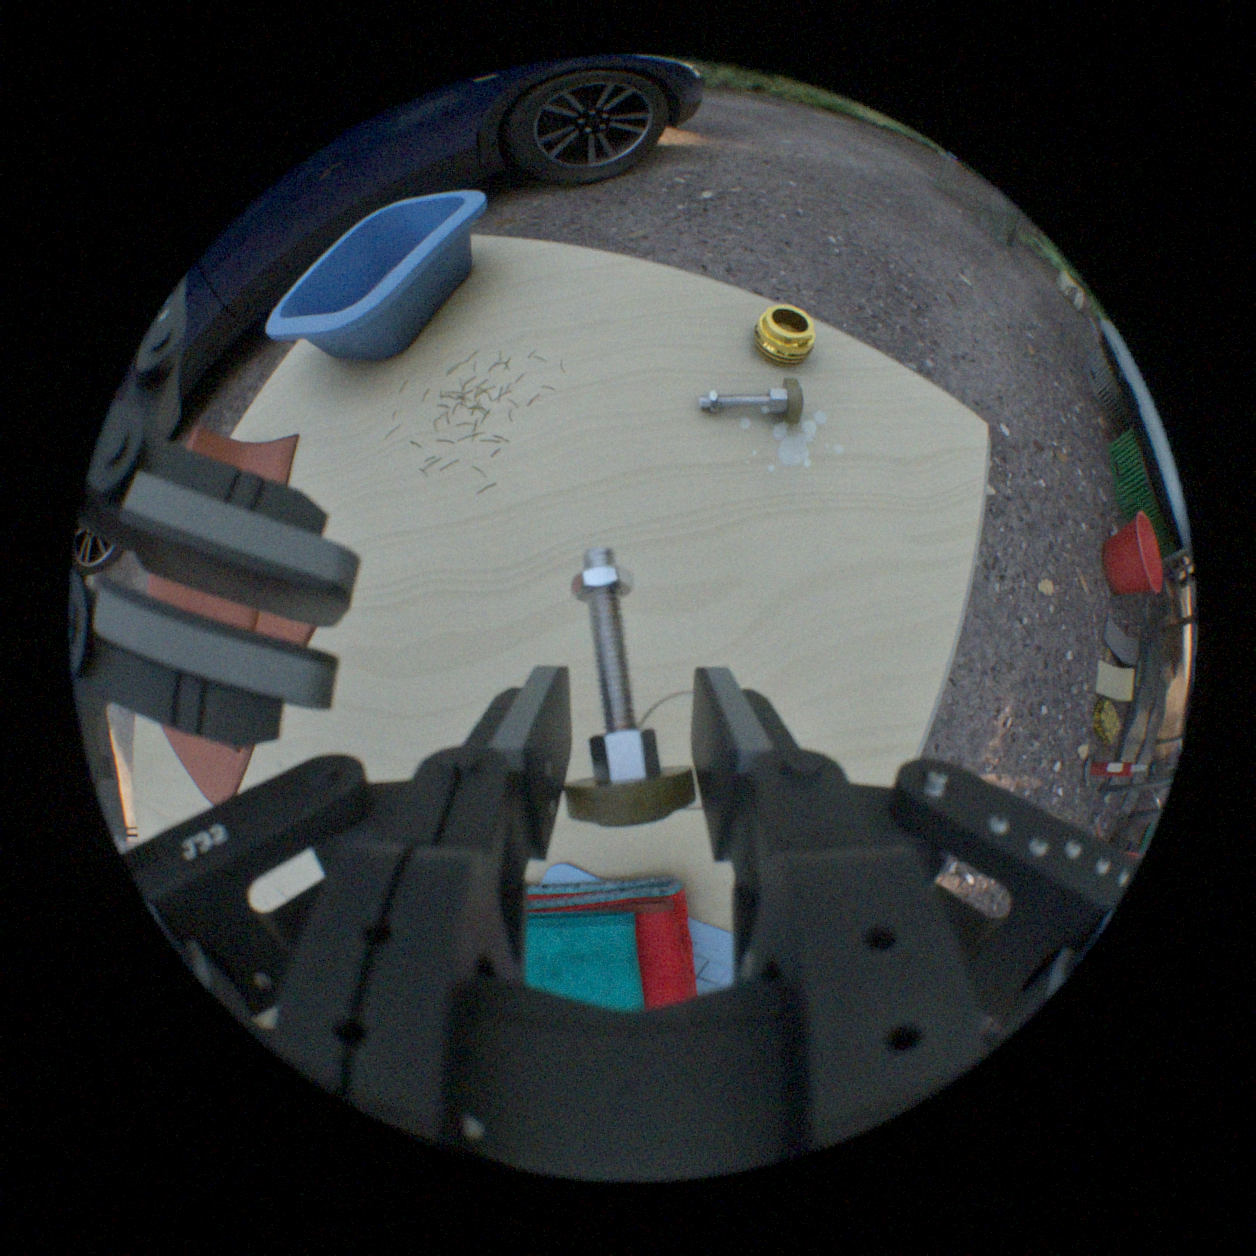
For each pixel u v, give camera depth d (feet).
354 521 0.772
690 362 0.812
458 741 0.695
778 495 0.756
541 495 0.766
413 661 0.721
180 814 0.662
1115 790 2.293
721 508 0.753
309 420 0.829
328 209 2.356
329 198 2.196
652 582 0.733
